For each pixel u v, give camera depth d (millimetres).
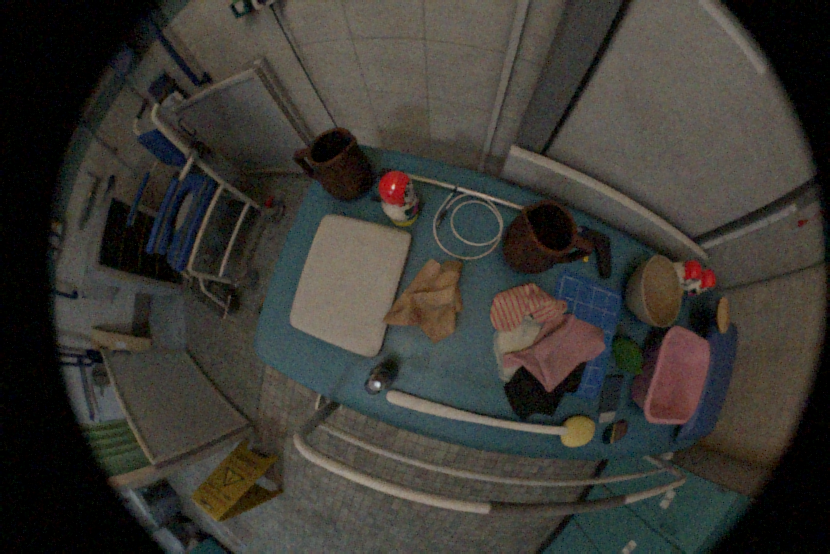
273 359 520
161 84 337
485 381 516
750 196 204
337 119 778
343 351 528
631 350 451
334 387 511
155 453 250
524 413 495
